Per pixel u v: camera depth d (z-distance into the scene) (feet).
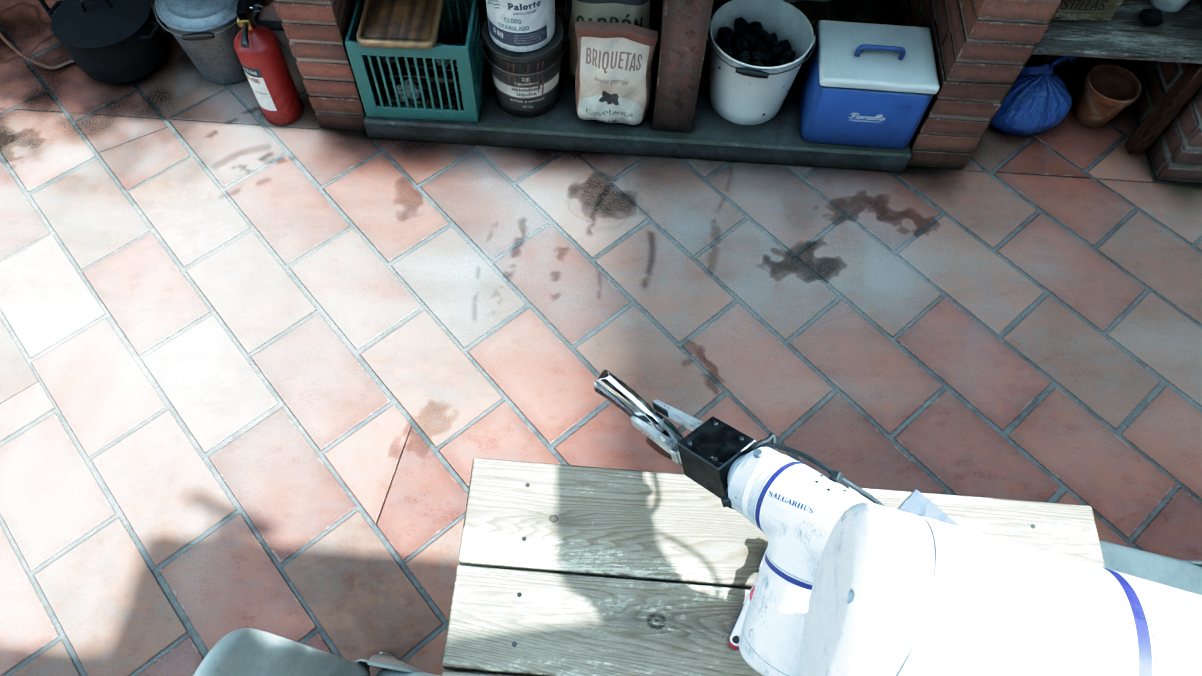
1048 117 8.572
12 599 6.513
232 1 8.493
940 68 7.745
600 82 7.964
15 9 9.700
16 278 7.929
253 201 8.377
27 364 7.498
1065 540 4.105
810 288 7.903
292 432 7.190
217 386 7.396
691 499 4.199
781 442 7.168
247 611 6.475
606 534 4.112
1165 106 8.152
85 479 6.981
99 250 8.087
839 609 1.588
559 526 4.131
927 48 7.887
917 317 7.766
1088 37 7.748
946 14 7.744
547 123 8.532
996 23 7.040
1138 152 8.663
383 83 8.757
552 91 8.401
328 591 6.550
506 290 7.882
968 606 1.496
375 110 8.476
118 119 8.892
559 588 3.987
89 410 7.282
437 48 7.728
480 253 8.095
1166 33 7.777
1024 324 7.723
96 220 8.258
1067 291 7.894
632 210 8.335
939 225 8.259
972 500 4.200
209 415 7.262
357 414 7.270
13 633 6.392
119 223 8.241
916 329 7.693
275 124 8.833
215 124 8.863
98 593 6.536
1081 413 7.296
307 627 6.419
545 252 8.091
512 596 3.968
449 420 7.246
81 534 6.759
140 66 8.924
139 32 8.715
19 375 7.442
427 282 7.923
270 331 7.662
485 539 4.099
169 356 7.537
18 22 9.597
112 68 8.781
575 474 4.260
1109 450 7.132
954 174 8.568
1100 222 8.281
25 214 8.292
